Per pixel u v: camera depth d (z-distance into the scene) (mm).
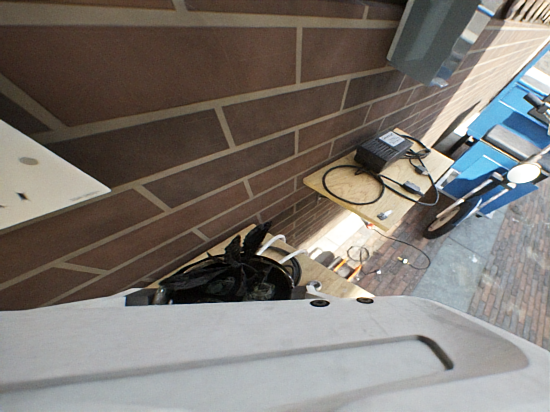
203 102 179
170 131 178
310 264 408
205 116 190
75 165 148
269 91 219
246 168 286
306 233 894
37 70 108
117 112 143
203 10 136
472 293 1446
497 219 1989
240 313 64
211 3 136
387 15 260
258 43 175
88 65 119
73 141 138
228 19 149
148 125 163
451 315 70
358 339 54
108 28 114
